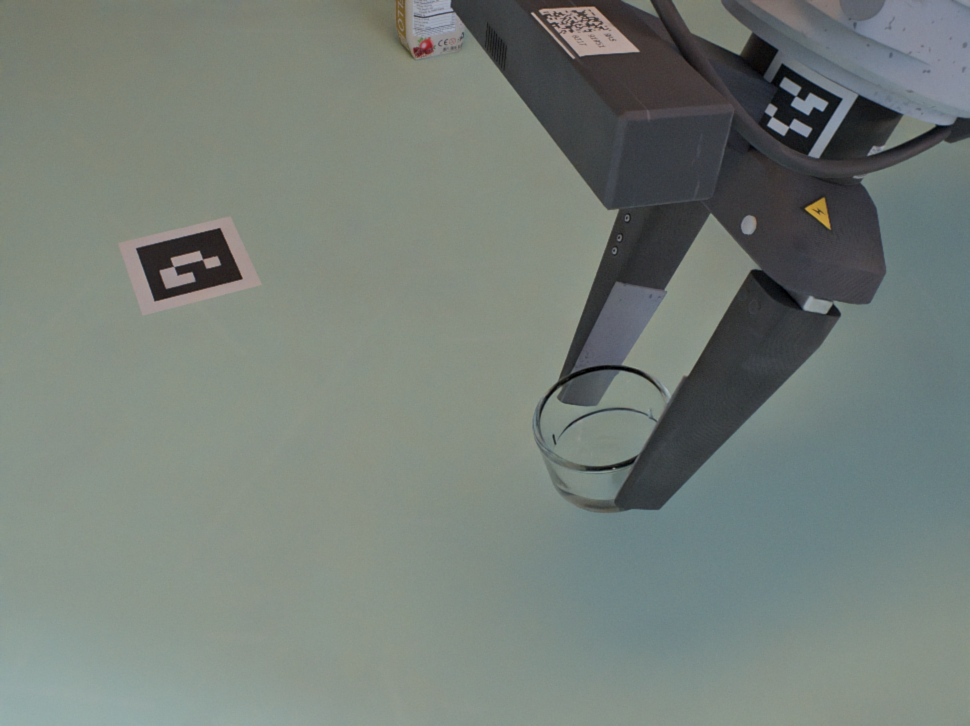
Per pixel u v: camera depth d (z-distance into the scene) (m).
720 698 0.473
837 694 0.476
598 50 0.276
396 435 0.570
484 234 0.687
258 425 0.571
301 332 0.620
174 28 0.851
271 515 0.532
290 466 0.553
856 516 0.544
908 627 0.500
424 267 0.663
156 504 0.534
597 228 0.695
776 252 0.323
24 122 0.756
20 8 0.867
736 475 0.560
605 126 0.259
